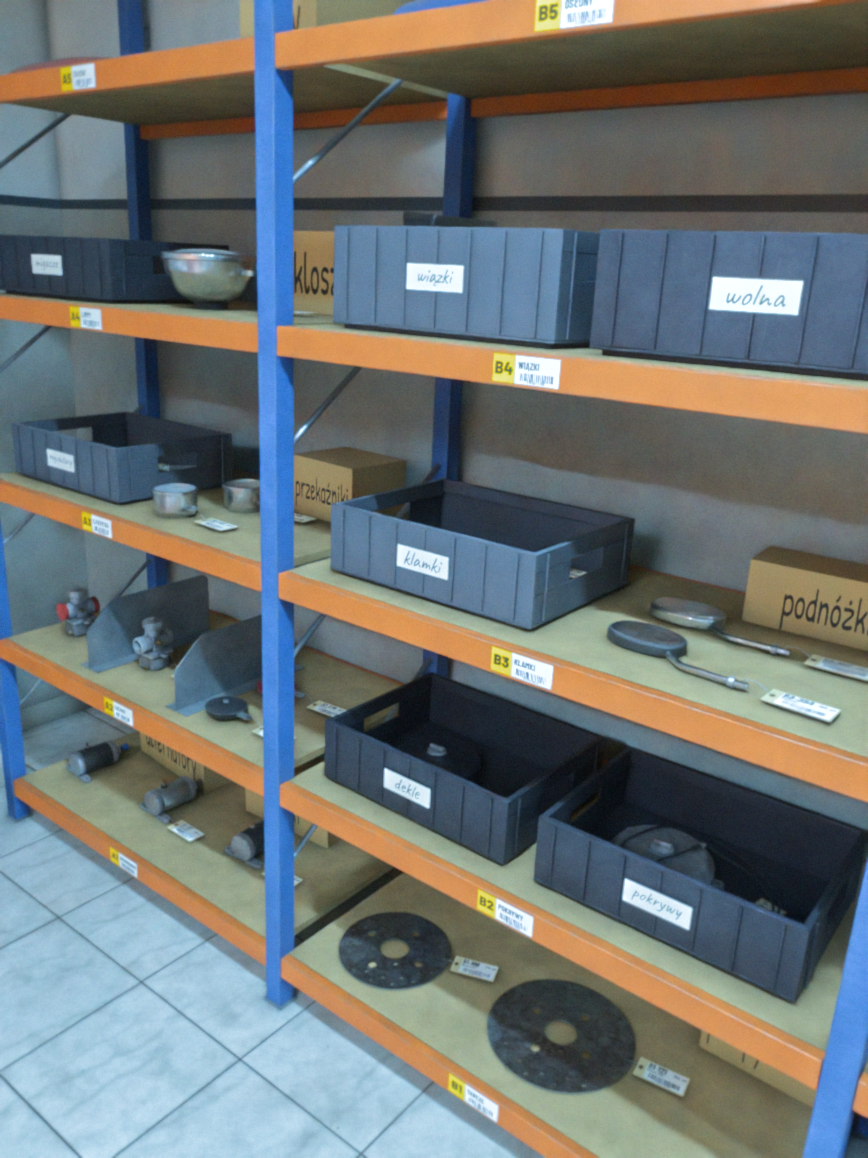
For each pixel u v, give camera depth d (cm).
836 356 103.5
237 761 178.2
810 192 142.7
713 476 161.8
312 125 193.6
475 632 136.9
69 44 243.3
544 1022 169.8
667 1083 157.8
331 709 198.9
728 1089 158.0
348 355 138.4
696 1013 125.5
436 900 201.7
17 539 273.1
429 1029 167.6
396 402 201.7
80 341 269.0
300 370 217.4
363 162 193.3
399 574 150.2
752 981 126.8
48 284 192.4
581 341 129.5
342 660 225.5
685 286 111.2
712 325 110.4
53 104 199.4
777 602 142.5
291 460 155.3
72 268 187.2
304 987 180.1
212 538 176.3
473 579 141.1
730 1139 148.9
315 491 191.9
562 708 192.2
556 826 141.1
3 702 233.0
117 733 290.1
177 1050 175.7
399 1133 161.1
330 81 159.4
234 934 191.3
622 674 124.8
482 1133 161.8
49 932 204.5
